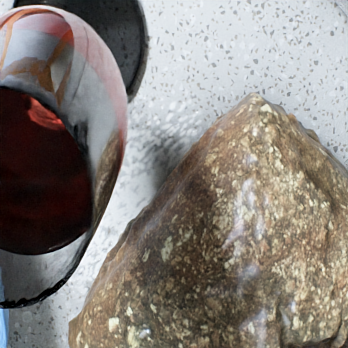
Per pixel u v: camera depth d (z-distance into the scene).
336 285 0.393
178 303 0.395
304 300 0.386
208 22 0.436
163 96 0.446
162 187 0.443
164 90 0.445
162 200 0.421
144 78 0.443
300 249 0.388
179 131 0.451
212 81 0.444
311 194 0.396
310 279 0.388
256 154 0.396
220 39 0.438
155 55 0.440
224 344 0.388
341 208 0.404
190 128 0.450
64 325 0.481
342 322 0.393
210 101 0.447
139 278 0.411
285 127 0.408
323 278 0.390
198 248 0.395
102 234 0.465
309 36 0.438
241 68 0.442
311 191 0.397
